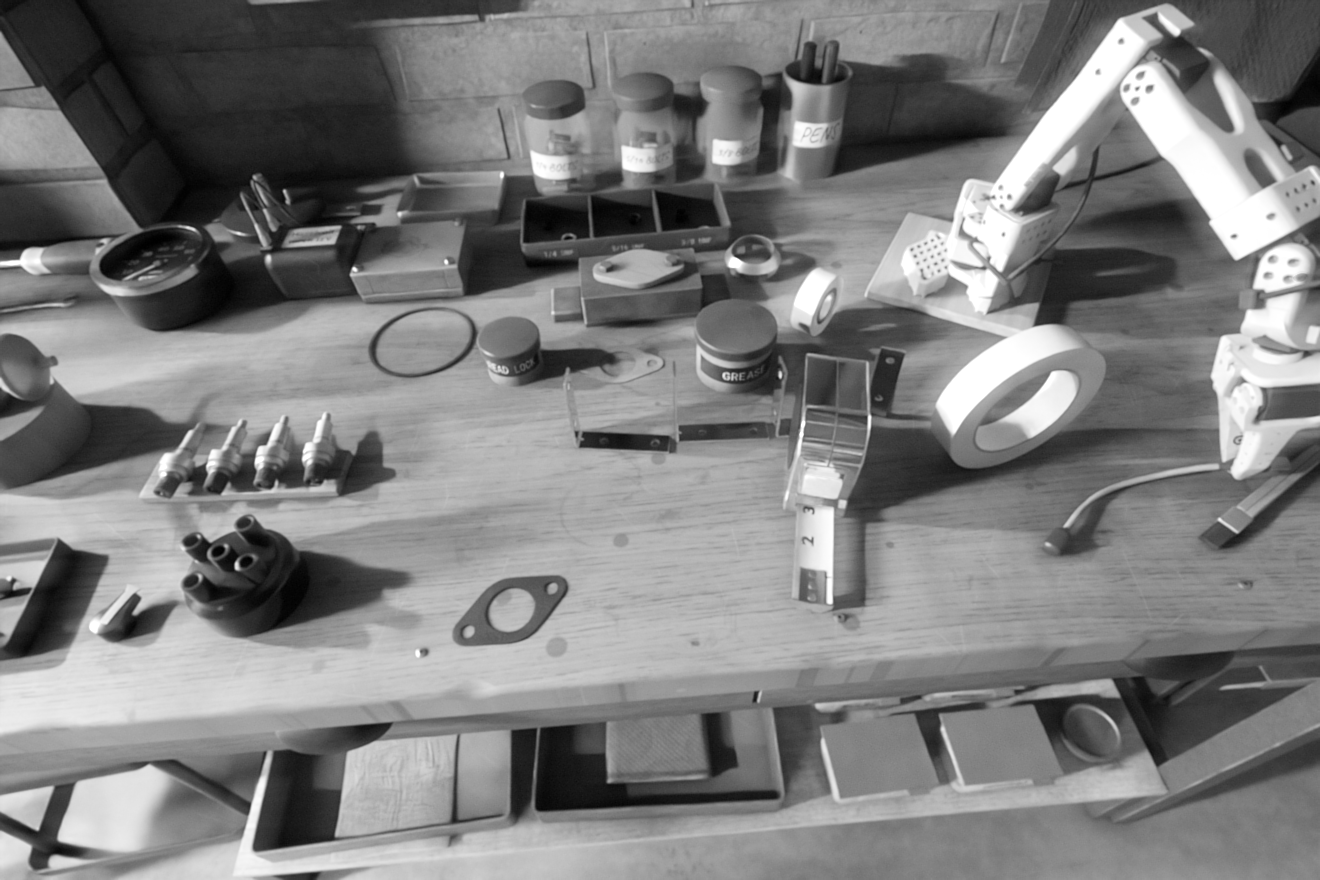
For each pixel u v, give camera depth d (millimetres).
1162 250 692
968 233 593
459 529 500
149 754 566
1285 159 411
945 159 820
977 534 485
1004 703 1106
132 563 490
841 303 653
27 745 432
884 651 432
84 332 658
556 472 532
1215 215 412
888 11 742
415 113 786
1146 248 694
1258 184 400
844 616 448
